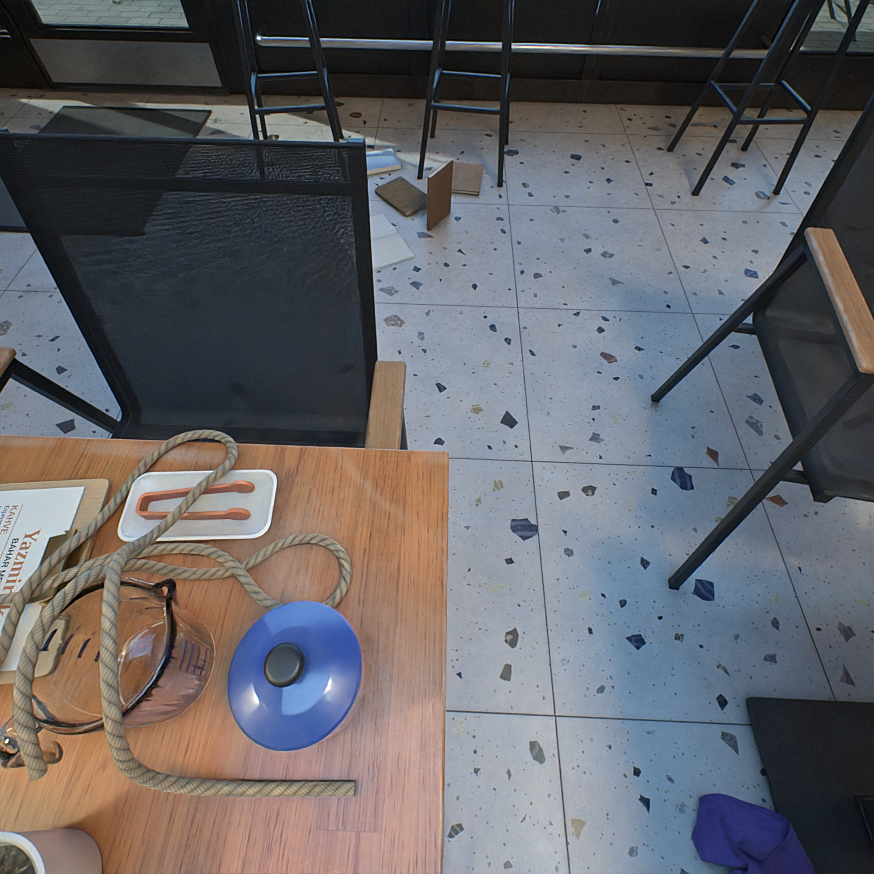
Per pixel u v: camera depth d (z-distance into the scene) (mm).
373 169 2047
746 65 2272
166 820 307
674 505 1234
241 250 661
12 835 252
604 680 1015
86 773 320
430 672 354
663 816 894
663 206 1945
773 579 1133
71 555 392
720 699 998
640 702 994
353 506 425
